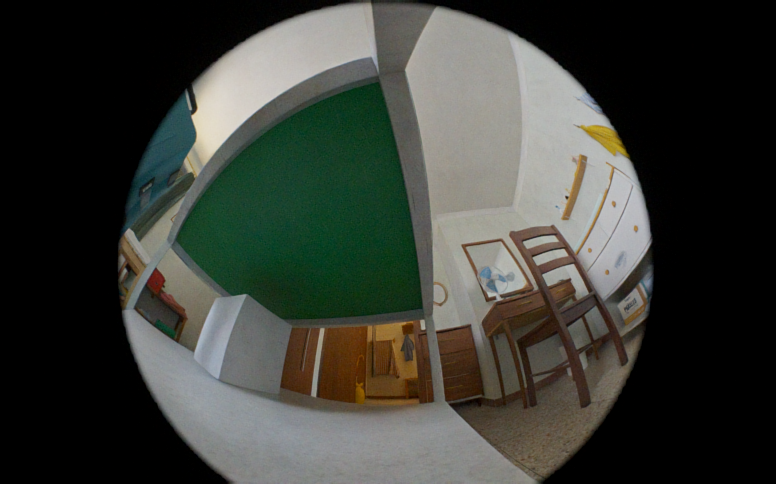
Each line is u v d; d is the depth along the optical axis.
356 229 0.438
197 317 1.205
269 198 0.341
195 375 0.133
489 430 0.382
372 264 0.547
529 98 0.686
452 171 1.778
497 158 1.539
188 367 0.143
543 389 0.575
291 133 0.230
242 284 0.647
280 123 0.206
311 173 0.310
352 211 0.395
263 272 0.573
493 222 2.013
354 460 0.081
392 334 3.783
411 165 0.270
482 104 1.029
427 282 0.554
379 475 0.056
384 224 0.428
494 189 1.899
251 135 0.180
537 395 0.533
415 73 0.859
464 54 0.538
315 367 1.257
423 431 0.170
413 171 0.279
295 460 0.057
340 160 0.294
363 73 0.133
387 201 0.377
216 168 0.203
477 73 0.712
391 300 0.732
